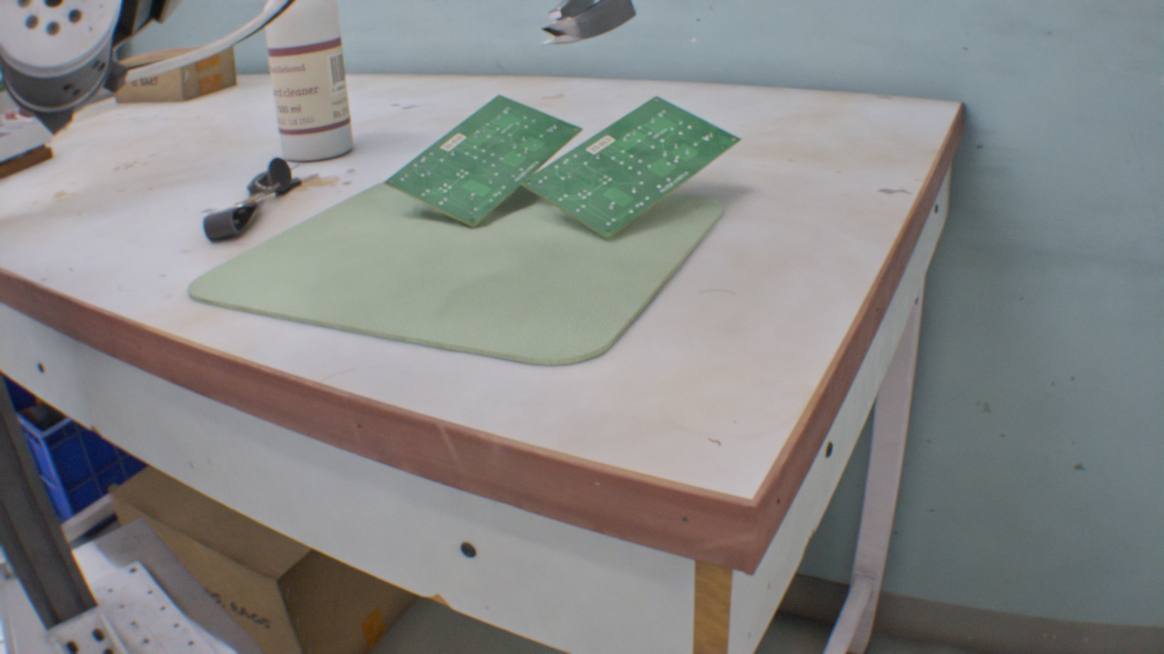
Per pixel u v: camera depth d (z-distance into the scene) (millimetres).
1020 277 938
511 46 1168
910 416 1069
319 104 791
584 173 595
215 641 651
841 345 410
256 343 450
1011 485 1026
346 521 454
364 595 1223
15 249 634
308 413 414
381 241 578
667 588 354
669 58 1064
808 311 449
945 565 1114
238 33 411
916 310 948
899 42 920
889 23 918
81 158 946
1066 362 939
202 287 519
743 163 713
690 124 633
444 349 434
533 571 391
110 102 1357
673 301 471
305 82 779
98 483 1490
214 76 1288
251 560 1081
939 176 713
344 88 814
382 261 543
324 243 581
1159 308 856
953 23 881
